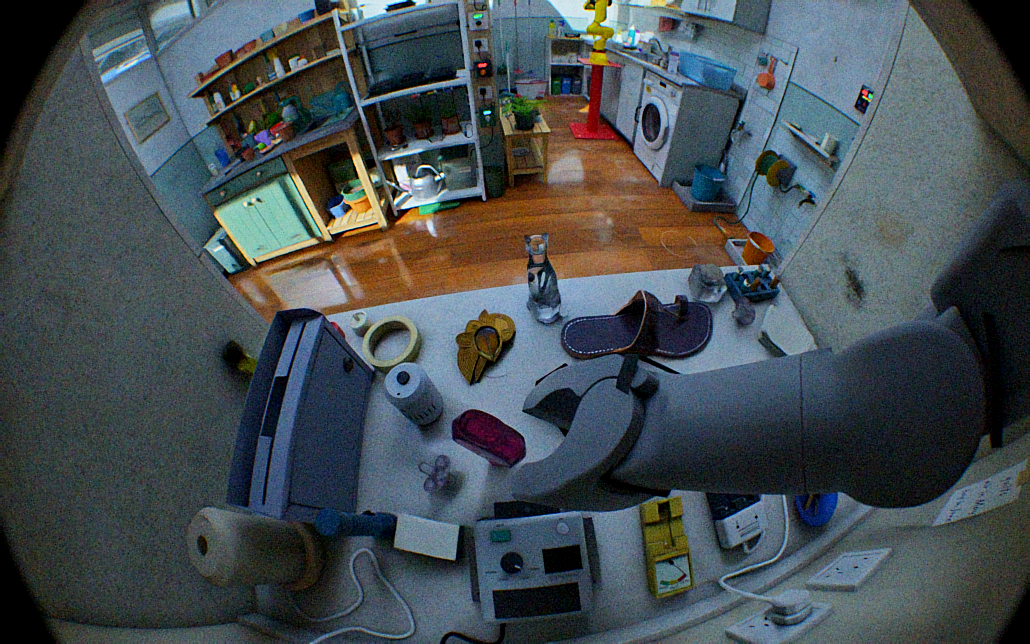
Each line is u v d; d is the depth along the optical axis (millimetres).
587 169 2368
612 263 1776
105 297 136
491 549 292
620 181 2270
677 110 1672
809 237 458
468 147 2117
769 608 191
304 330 336
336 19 853
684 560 307
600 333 494
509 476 399
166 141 956
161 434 213
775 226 1696
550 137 2740
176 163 1132
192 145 1245
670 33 1926
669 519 345
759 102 1404
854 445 66
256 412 283
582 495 174
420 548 321
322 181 1801
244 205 1449
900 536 144
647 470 143
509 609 255
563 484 164
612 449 148
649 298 444
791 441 89
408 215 2098
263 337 476
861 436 64
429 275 1764
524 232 1932
